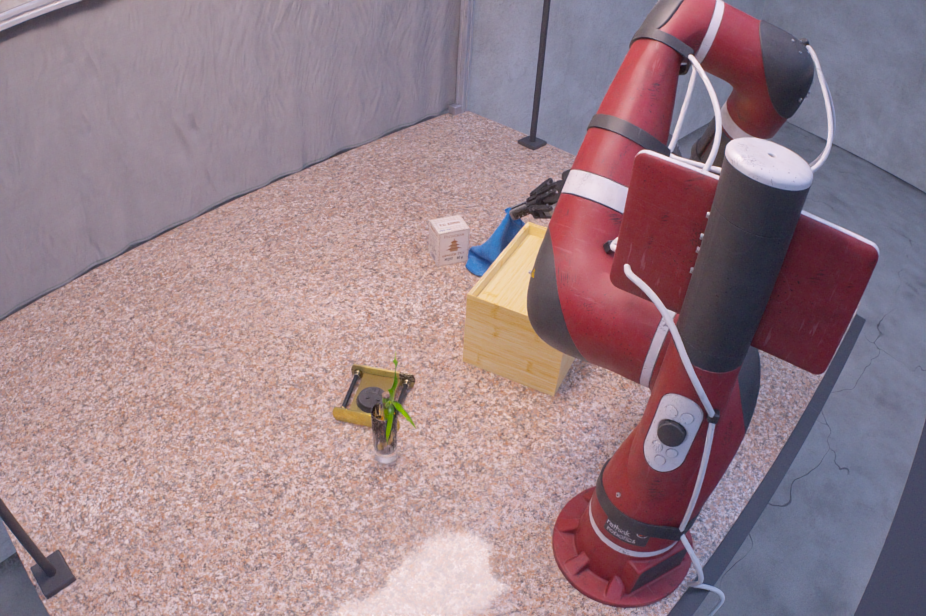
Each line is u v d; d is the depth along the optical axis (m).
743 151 0.511
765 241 0.524
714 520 0.943
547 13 1.587
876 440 1.987
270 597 0.821
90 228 1.297
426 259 1.407
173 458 0.982
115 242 1.360
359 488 0.970
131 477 0.945
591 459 1.031
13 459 0.936
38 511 0.869
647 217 0.636
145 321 1.220
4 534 1.449
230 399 1.086
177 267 1.354
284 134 1.589
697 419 0.664
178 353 1.160
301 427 1.052
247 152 1.530
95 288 1.289
